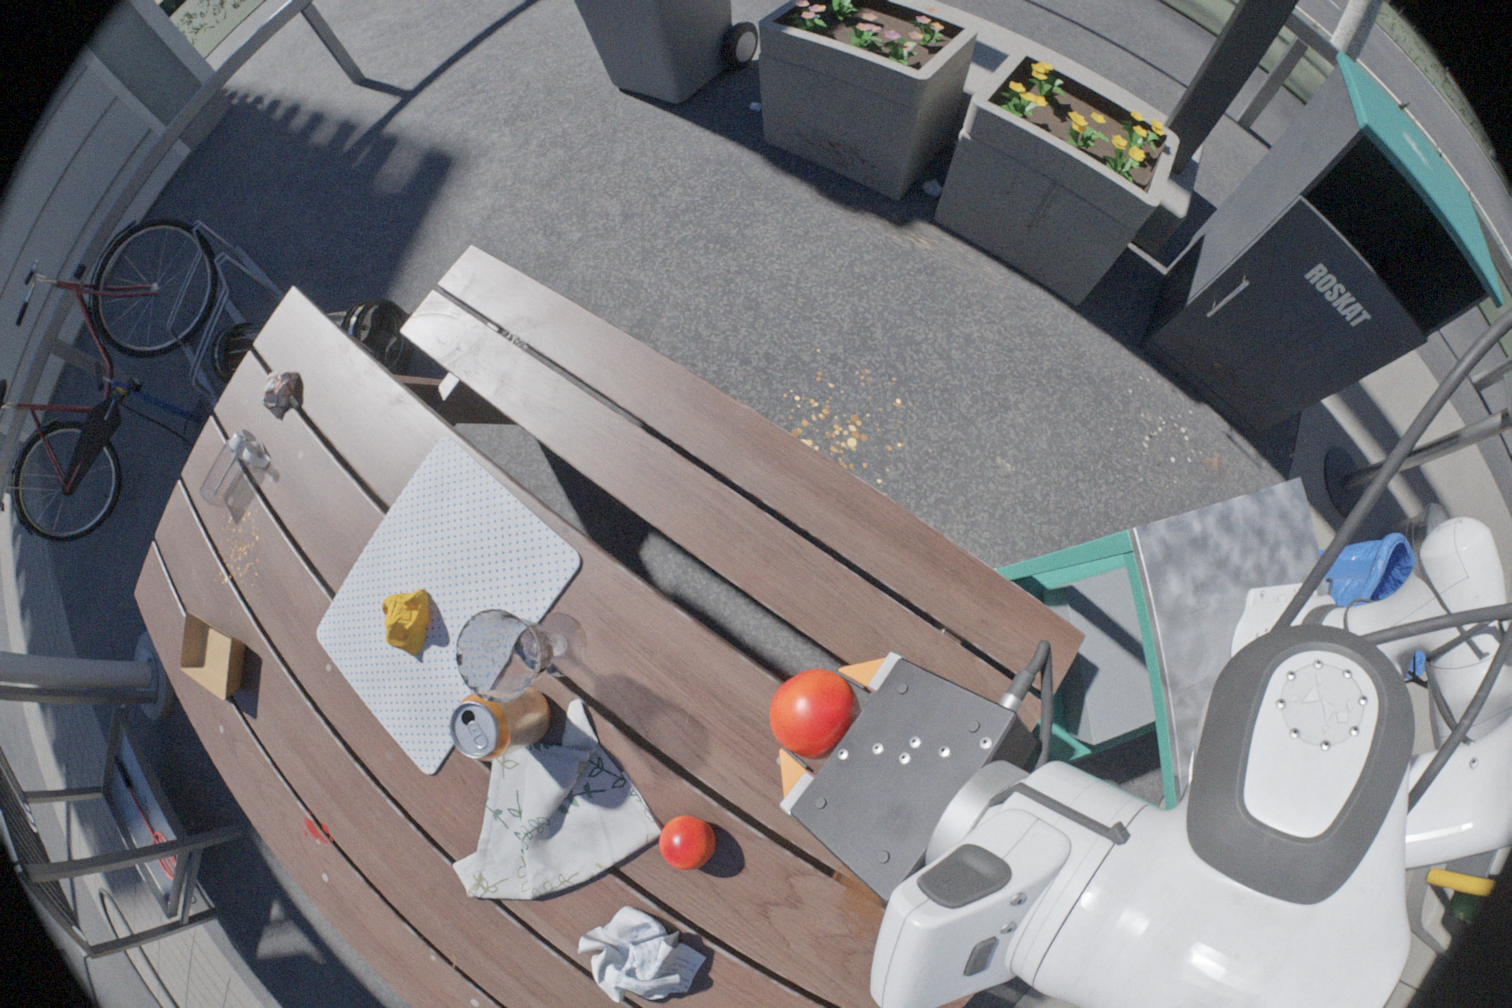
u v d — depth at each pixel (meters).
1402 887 0.064
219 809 1.216
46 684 0.745
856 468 1.315
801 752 0.302
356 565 0.587
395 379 0.646
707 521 0.871
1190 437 1.272
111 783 1.034
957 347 1.364
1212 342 1.113
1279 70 1.143
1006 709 0.225
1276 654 0.135
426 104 1.793
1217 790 0.125
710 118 1.600
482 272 1.012
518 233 1.547
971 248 1.427
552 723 0.540
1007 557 1.247
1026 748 0.234
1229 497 1.229
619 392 0.928
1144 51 1.648
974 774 0.208
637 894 0.497
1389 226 0.653
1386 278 0.717
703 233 1.488
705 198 1.518
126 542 1.478
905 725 0.255
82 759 1.277
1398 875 0.067
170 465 1.522
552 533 0.578
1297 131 0.672
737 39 1.501
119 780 1.038
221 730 0.558
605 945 0.461
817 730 0.293
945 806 0.212
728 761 0.522
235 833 1.158
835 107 1.257
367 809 0.527
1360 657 0.111
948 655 0.804
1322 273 0.707
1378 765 0.085
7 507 1.799
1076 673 0.902
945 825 0.197
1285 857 0.094
